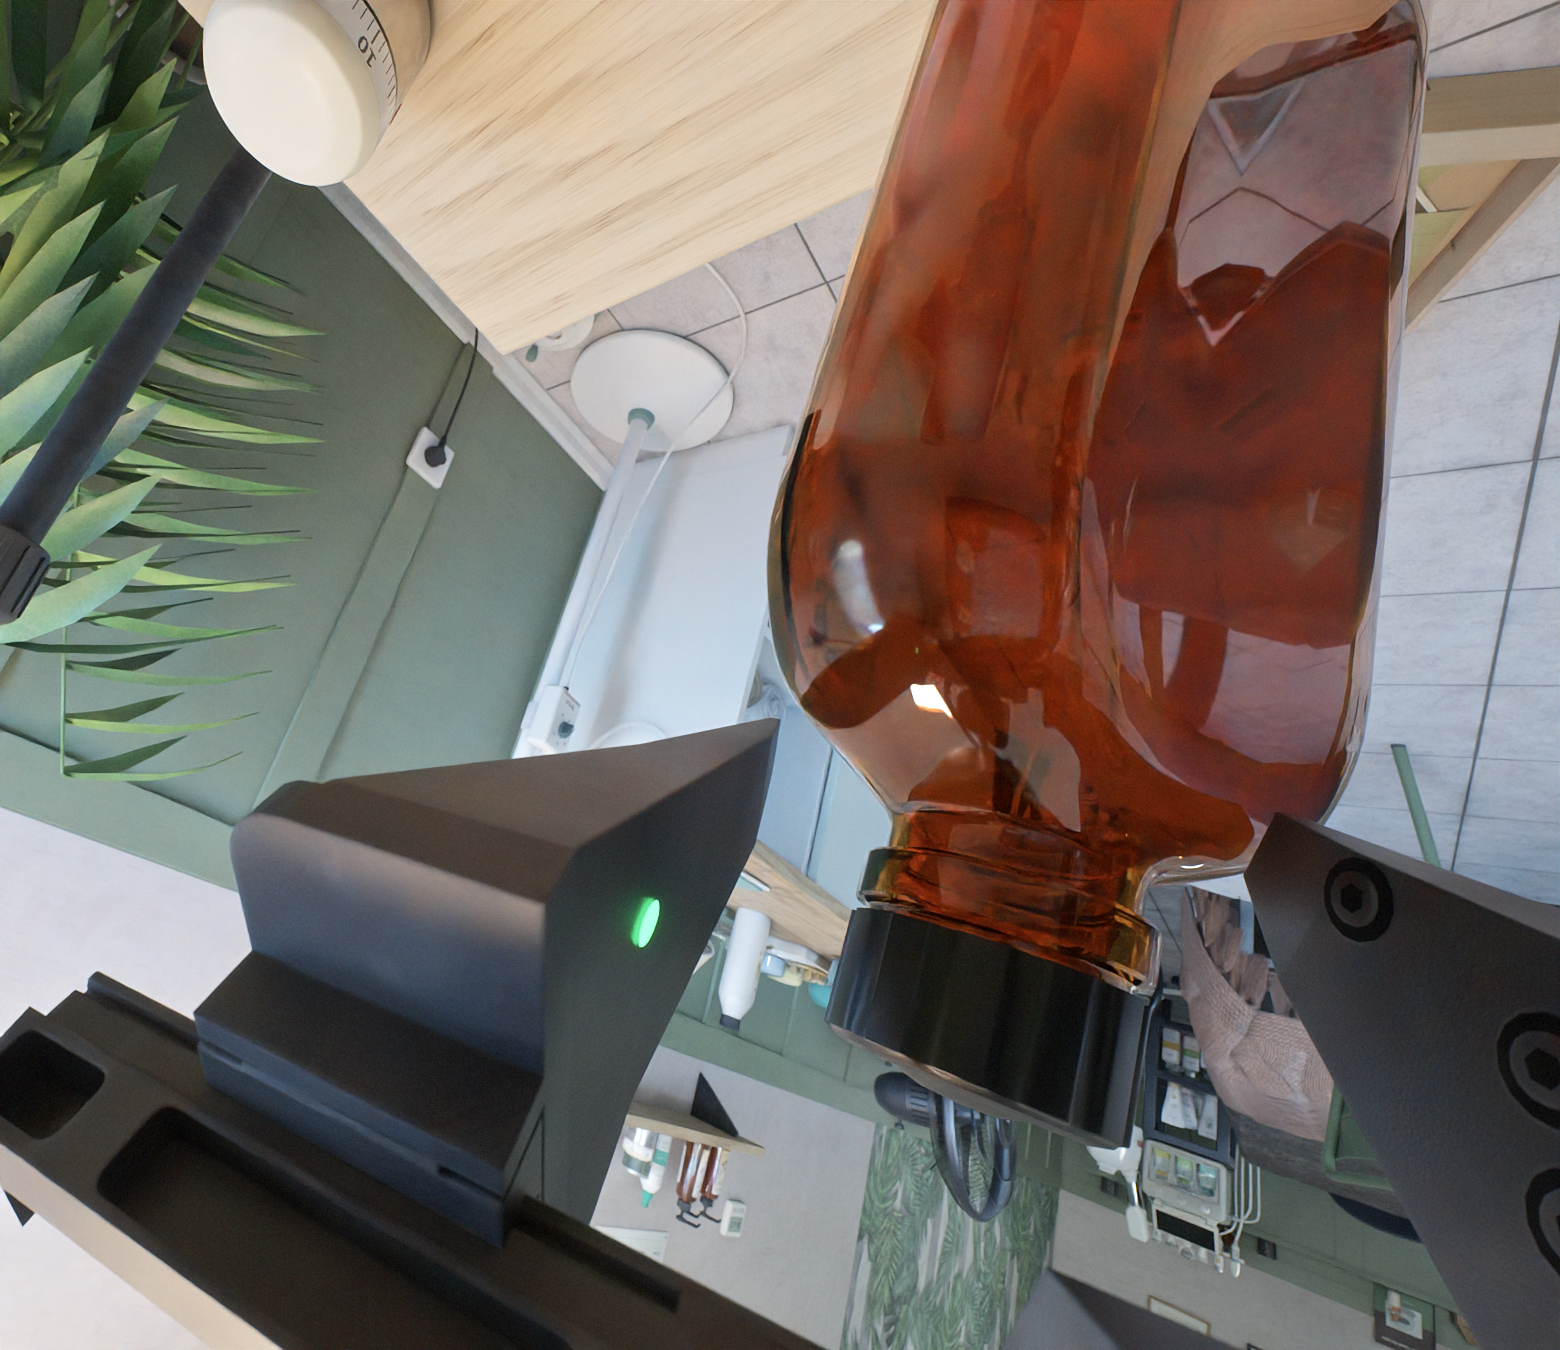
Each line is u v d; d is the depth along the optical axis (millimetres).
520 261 345
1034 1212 4203
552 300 358
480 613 1478
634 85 262
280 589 1201
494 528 1506
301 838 60
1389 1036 72
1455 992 66
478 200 325
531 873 53
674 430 1495
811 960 1731
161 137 577
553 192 309
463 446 1457
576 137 285
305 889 62
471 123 295
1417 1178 68
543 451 1602
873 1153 2829
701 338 1317
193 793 1105
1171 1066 3806
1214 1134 3633
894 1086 1975
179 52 959
